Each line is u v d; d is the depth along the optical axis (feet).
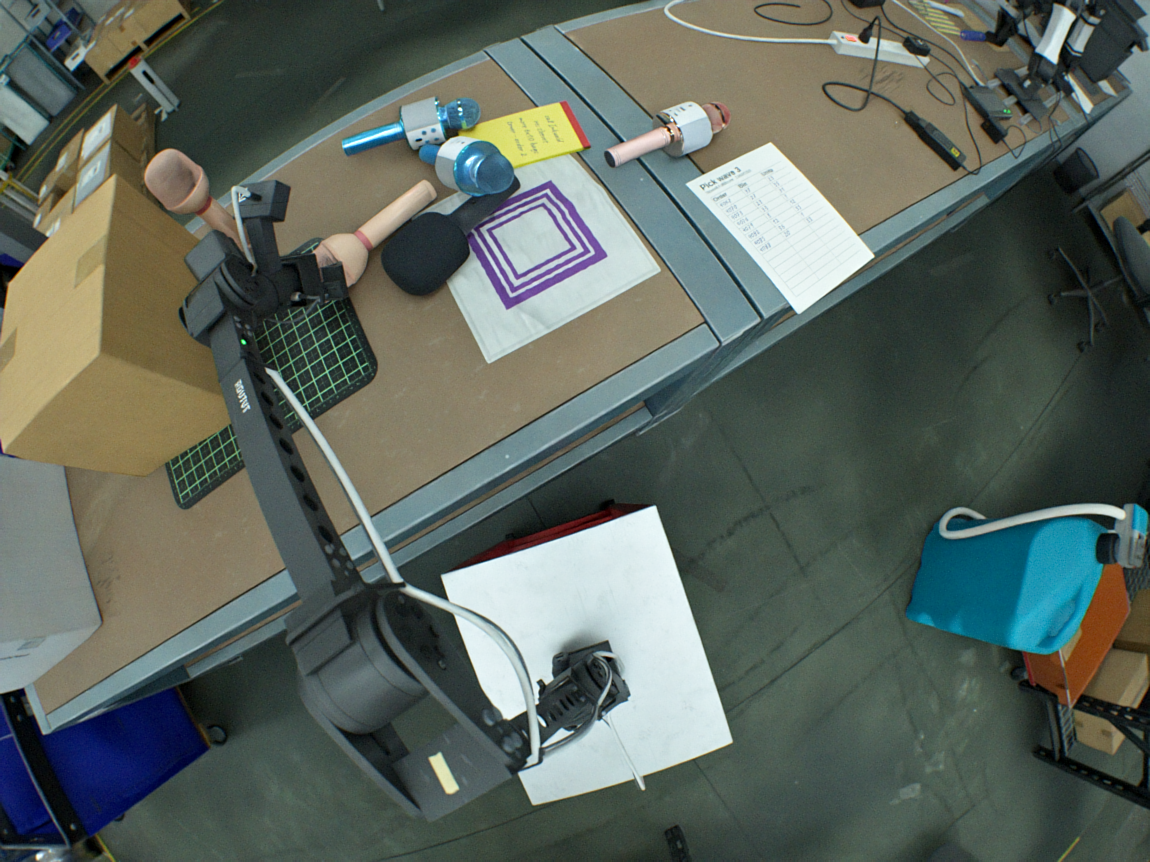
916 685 4.303
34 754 1.483
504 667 2.266
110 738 2.439
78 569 1.763
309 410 2.010
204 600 1.838
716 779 4.184
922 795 3.941
